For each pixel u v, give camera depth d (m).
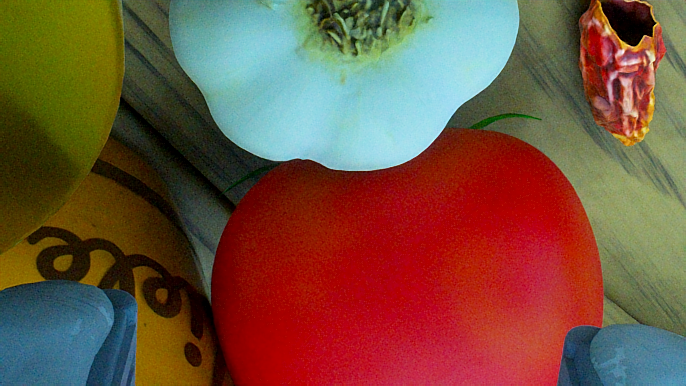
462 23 0.225
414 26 0.222
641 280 0.334
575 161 0.302
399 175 0.241
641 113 0.286
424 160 0.245
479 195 0.240
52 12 0.125
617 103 0.278
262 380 0.236
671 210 0.319
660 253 0.329
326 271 0.233
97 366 0.127
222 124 0.226
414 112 0.226
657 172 0.309
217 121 0.227
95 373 0.126
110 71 0.131
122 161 0.266
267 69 0.219
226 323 0.244
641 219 0.319
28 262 0.231
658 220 0.320
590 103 0.282
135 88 0.268
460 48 0.226
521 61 0.280
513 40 0.233
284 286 0.235
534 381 0.235
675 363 0.135
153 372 0.234
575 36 0.279
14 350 0.127
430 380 0.229
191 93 0.271
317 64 0.220
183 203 0.290
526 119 0.291
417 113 0.226
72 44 0.128
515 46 0.278
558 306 0.237
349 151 0.226
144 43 0.261
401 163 0.233
